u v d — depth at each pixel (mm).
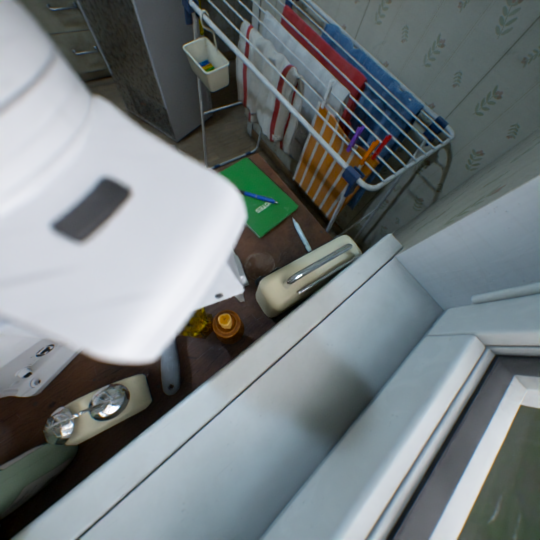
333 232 1620
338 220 1537
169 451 224
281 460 240
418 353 255
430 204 991
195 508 213
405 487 161
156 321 54
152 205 59
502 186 258
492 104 681
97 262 52
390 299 338
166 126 1513
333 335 300
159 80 1228
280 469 237
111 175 60
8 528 287
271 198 530
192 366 392
